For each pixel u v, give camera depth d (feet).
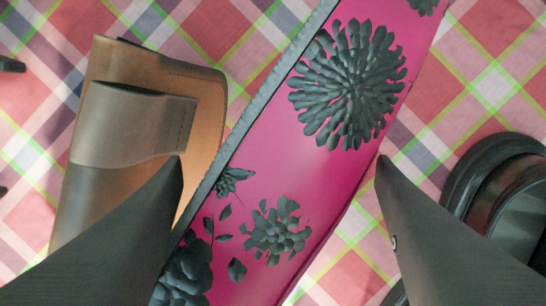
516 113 1.260
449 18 1.242
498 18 1.235
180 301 0.450
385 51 0.423
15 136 1.349
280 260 0.453
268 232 0.446
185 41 1.289
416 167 1.292
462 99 1.264
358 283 1.340
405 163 1.293
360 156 0.448
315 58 0.418
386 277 1.333
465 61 1.252
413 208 0.403
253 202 0.448
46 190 1.362
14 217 1.377
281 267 0.455
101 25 1.298
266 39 1.276
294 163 0.435
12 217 1.378
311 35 0.413
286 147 0.435
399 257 0.417
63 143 1.343
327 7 0.410
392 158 1.293
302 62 0.420
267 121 0.437
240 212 0.451
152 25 1.290
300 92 0.424
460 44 1.248
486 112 1.264
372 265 1.331
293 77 0.423
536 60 1.242
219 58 1.289
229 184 0.454
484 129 1.270
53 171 1.354
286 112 0.430
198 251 0.456
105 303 0.303
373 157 0.503
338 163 0.437
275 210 0.444
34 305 0.289
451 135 1.277
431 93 1.267
